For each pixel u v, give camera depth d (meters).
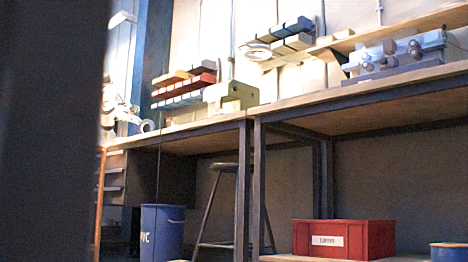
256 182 1.892
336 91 1.620
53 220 0.134
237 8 3.284
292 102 1.776
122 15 4.040
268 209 2.711
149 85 3.774
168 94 3.551
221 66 3.309
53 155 0.137
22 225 0.127
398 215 2.065
